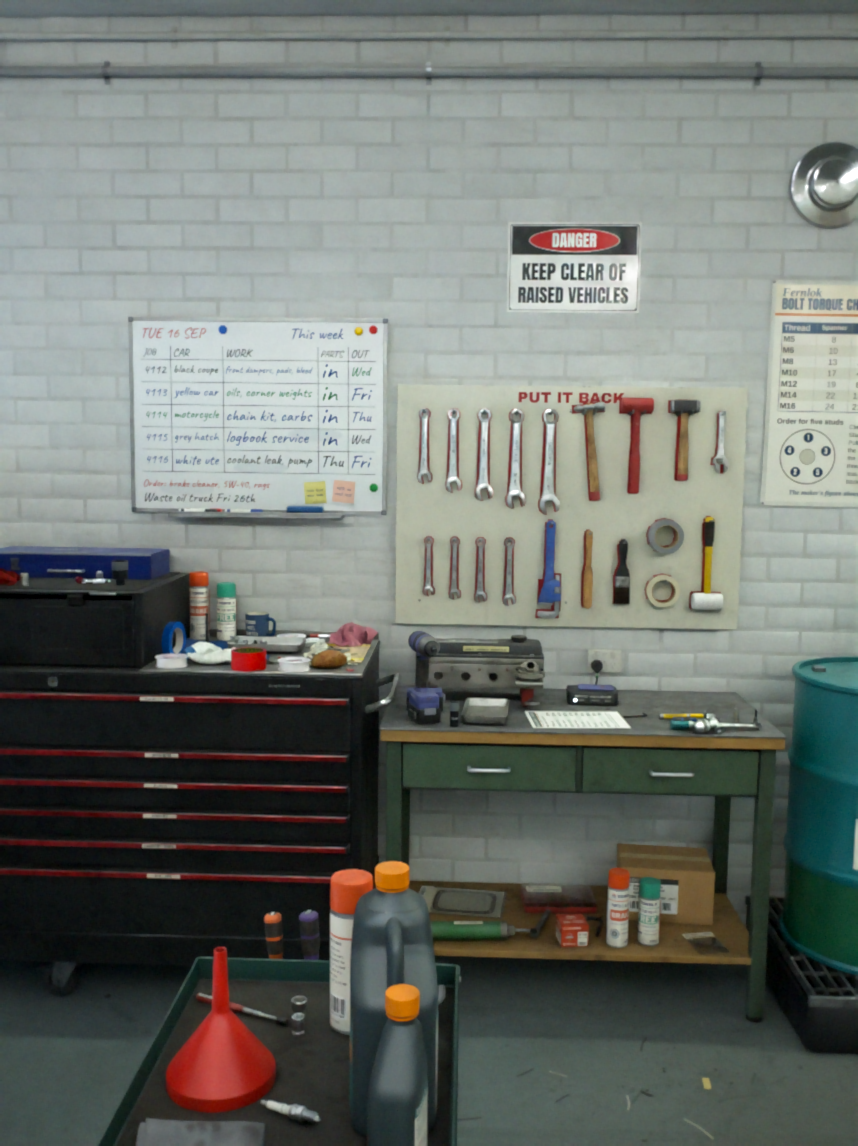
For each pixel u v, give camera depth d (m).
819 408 3.637
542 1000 3.374
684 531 3.674
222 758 3.154
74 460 3.762
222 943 3.246
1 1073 2.943
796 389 3.633
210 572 3.787
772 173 3.568
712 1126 2.747
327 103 3.598
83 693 3.157
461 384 3.682
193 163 3.637
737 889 3.836
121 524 3.781
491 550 3.708
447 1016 1.665
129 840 3.207
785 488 3.670
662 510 3.670
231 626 3.652
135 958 3.263
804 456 3.656
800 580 3.709
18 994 3.372
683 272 3.612
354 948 1.436
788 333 3.614
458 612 3.735
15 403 3.750
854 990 3.125
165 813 3.181
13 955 3.277
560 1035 3.171
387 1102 1.208
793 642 3.732
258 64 3.595
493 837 3.851
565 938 3.300
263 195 3.640
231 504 3.743
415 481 3.692
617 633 3.752
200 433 3.720
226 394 3.702
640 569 3.694
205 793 3.200
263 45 3.587
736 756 3.181
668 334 3.636
